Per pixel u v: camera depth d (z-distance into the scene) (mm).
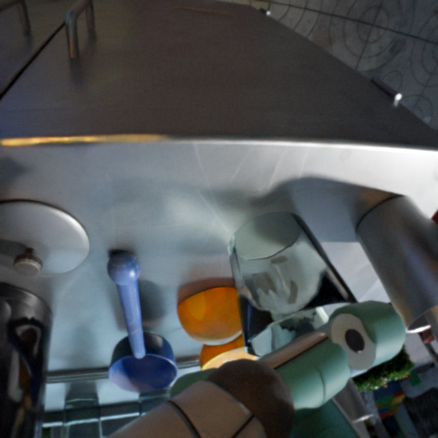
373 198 237
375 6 874
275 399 68
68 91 195
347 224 255
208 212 206
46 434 1449
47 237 177
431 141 219
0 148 137
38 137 142
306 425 81
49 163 150
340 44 957
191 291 277
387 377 1972
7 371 176
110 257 217
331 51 972
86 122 157
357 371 85
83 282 232
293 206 221
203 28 388
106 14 395
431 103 1227
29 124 149
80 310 261
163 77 232
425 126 259
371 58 1016
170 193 186
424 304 188
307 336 92
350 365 85
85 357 342
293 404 71
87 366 365
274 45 374
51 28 314
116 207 184
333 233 260
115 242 206
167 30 354
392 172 219
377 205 245
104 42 288
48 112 160
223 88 232
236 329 278
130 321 237
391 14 902
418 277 197
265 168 188
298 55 355
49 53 249
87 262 215
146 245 216
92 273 226
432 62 1070
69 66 229
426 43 1003
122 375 309
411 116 271
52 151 146
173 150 164
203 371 122
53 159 149
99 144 151
